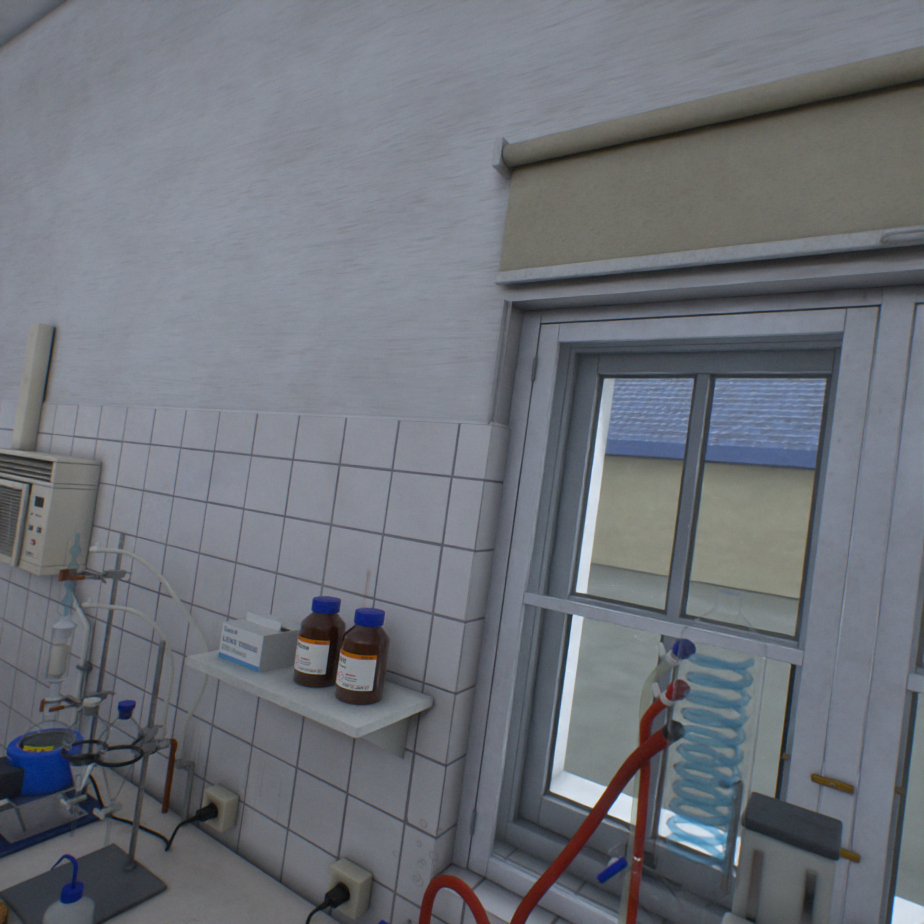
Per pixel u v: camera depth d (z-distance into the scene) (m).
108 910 1.175
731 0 1.001
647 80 1.066
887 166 0.839
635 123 1.002
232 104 1.727
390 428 1.292
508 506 1.202
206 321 1.695
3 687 2.120
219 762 1.482
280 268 1.547
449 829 1.176
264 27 1.681
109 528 1.851
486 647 1.198
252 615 1.278
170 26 1.952
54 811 1.458
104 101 2.146
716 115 0.943
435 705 1.167
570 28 1.159
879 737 0.855
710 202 0.962
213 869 1.339
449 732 1.146
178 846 1.403
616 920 1.025
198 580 1.593
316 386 1.436
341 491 1.350
